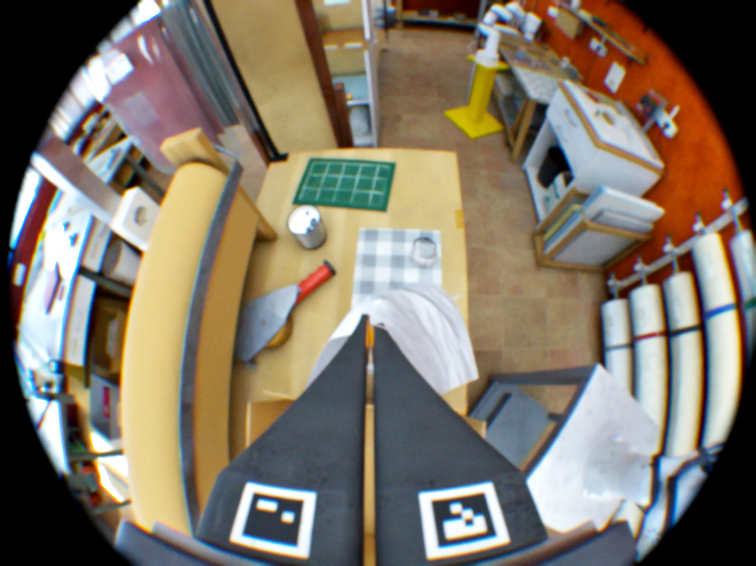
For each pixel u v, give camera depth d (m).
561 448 0.482
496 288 1.528
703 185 0.540
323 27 1.151
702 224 0.538
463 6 2.466
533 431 1.051
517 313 1.477
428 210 0.714
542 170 1.570
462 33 2.684
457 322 0.307
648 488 0.234
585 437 0.482
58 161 0.156
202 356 0.372
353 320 0.176
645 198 1.024
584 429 0.489
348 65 1.472
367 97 1.468
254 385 0.595
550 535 1.003
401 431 0.074
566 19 1.011
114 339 1.137
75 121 0.975
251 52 0.552
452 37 2.611
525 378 0.935
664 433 0.662
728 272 0.400
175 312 0.324
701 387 0.496
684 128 0.551
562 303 1.478
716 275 0.448
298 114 0.873
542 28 1.433
